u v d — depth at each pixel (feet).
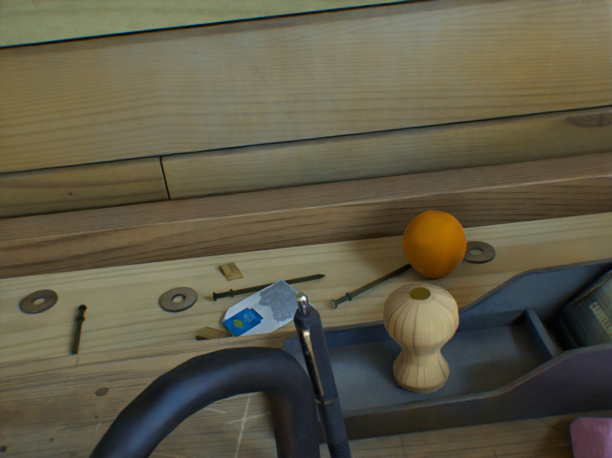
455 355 1.318
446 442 1.169
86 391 1.360
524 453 1.135
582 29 1.854
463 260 1.815
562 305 1.354
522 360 1.289
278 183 2.061
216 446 1.211
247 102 1.918
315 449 0.886
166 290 1.835
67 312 1.796
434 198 1.889
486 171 1.957
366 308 1.689
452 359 1.309
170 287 1.845
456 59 1.881
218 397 0.721
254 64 1.860
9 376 1.420
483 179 1.920
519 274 1.315
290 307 1.688
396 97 1.932
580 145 2.044
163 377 0.697
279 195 1.958
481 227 1.943
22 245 1.904
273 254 1.931
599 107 2.000
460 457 1.140
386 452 1.164
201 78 1.874
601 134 2.028
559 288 1.330
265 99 1.916
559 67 1.909
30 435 1.276
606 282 1.288
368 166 2.046
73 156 1.980
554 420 1.186
